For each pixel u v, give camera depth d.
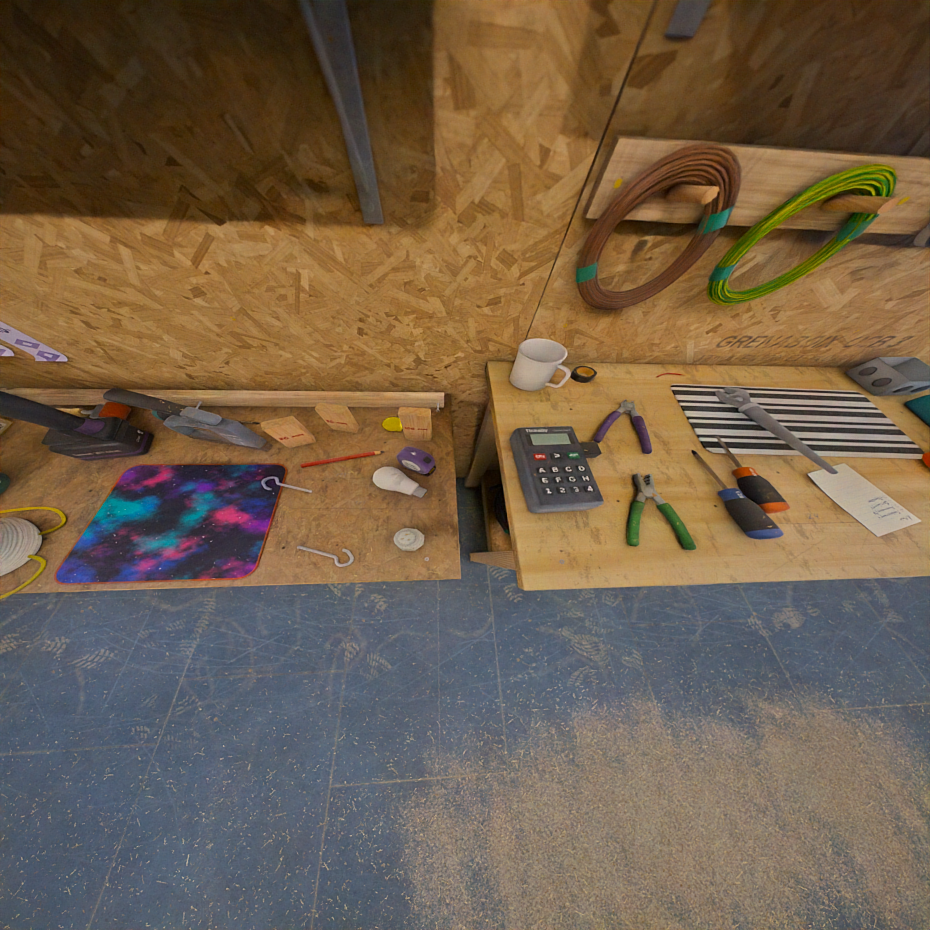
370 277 0.362
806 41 0.201
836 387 0.527
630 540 0.337
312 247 0.325
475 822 0.757
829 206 0.281
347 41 0.194
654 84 0.218
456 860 0.721
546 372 0.428
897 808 0.812
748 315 0.438
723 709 0.912
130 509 0.439
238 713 0.848
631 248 0.336
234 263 0.341
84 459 0.473
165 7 0.182
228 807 0.748
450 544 0.438
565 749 0.842
